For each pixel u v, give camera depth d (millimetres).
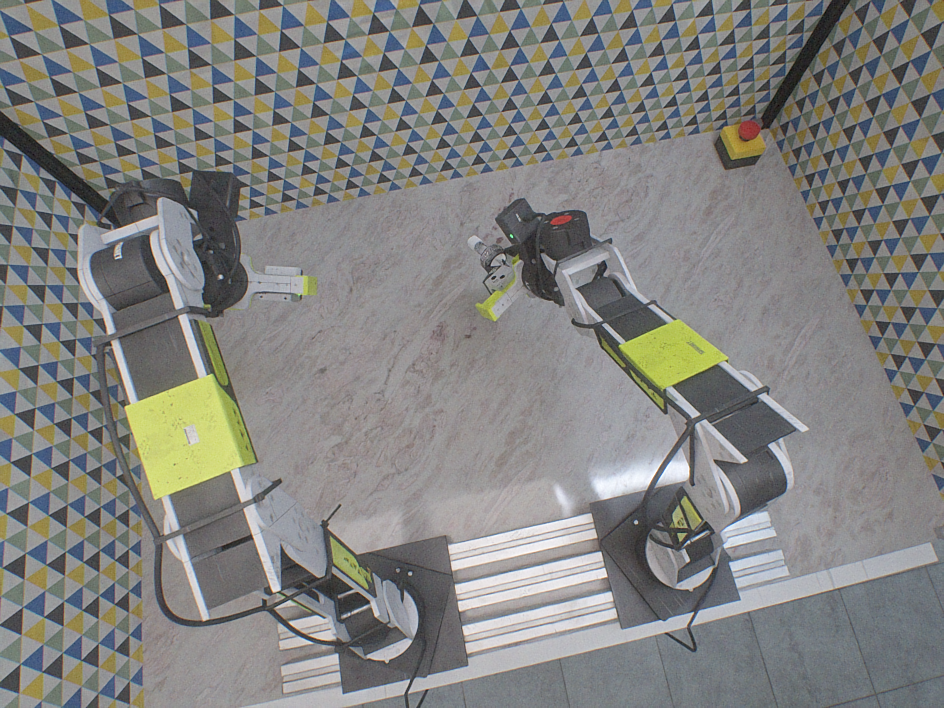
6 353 669
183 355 394
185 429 384
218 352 418
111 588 765
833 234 979
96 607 729
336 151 931
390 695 777
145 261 394
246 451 398
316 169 962
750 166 1069
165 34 667
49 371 735
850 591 1575
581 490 866
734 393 428
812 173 1000
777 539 834
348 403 923
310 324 973
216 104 785
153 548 848
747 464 424
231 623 810
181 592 826
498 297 709
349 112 856
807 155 1003
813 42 897
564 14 768
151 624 811
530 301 980
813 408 903
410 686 722
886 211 846
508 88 880
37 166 787
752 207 1037
